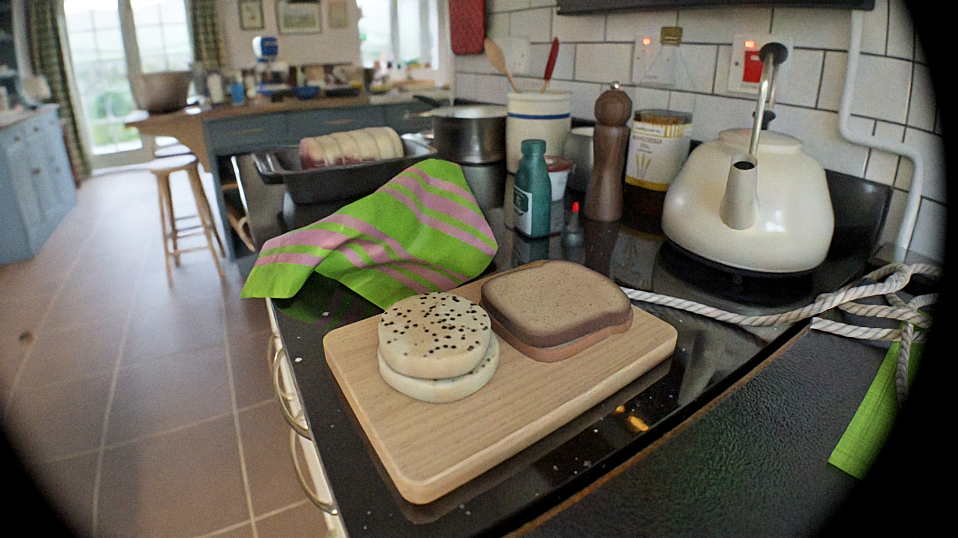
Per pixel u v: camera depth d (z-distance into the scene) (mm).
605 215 632
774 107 567
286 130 2202
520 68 1033
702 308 404
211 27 4653
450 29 1242
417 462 246
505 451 263
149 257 2586
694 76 667
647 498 204
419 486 233
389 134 811
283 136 2203
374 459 270
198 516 1063
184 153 2413
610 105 583
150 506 1074
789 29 527
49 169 3059
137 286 2247
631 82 777
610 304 354
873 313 305
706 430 241
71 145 4165
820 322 316
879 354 281
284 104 2136
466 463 246
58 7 3819
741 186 389
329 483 255
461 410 283
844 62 475
